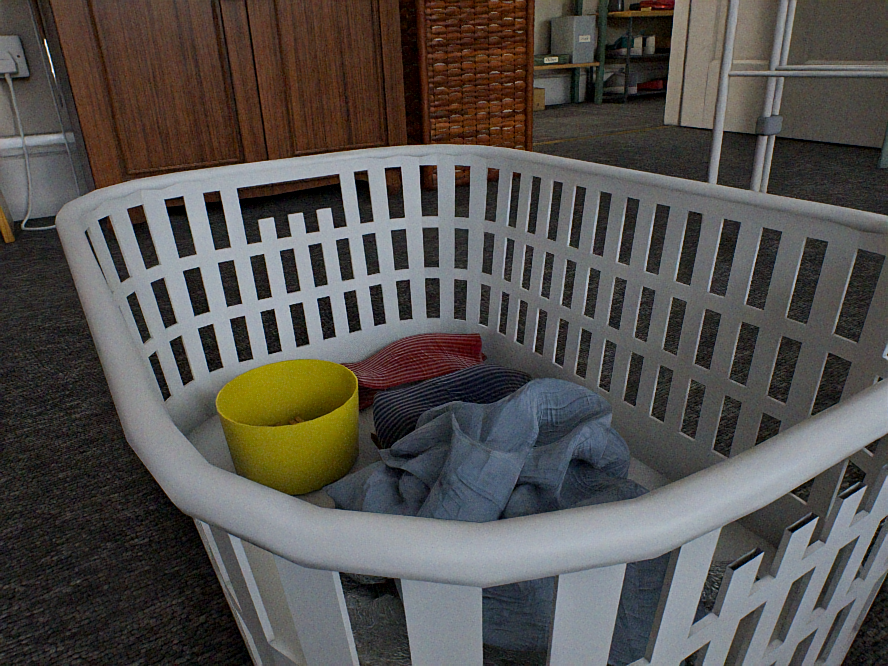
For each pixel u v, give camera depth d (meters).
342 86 1.500
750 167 1.851
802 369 0.455
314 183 1.556
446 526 0.160
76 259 0.383
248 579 0.212
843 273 0.423
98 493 0.589
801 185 1.619
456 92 1.667
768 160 1.079
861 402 0.205
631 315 0.580
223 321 0.687
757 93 2.329
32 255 1.300
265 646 0.232
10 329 0.951
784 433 0.193
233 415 0.609
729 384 0.506
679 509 0.164
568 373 0.662
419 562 0.156
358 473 0.495
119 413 0.228
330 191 1.761
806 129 2.203
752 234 0.473
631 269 0.573
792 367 0.758
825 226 0.429
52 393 0.766
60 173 1.593
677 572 0.194
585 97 3.864
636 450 0.598
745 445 0.501
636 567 0.393
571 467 0.467
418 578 0.160
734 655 0.408
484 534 0.157
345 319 0.761
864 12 1.972
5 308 1.031
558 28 3.513
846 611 0.332
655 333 0.560
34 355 0.865
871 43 1.974
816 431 0.192
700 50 2.493
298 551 0.162
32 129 1.554
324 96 1.486
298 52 1.427
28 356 0.863
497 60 1.697
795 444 0.187
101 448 0.656
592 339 0.626
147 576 0.493
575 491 0.449
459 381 0.642
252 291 0.697
